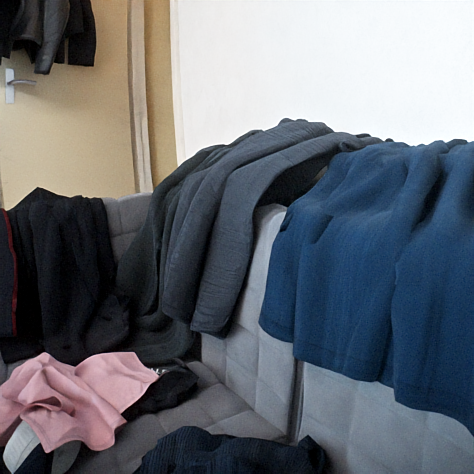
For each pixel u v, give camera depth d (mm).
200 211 542
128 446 378
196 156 833
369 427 310
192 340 610
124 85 1939
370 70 677
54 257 675
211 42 1155
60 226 726
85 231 751
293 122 712
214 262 539
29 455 321
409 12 601
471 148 402
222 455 309
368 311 318
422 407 254
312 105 805
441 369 260
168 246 693
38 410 375
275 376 440
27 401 391
